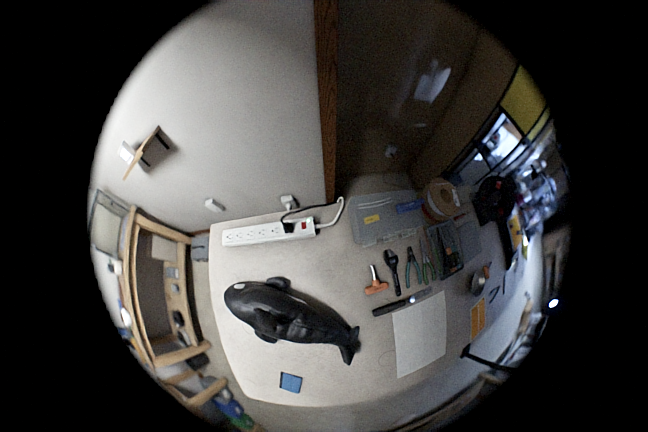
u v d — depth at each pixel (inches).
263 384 8.18
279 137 18.09
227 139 15.41
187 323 23.68
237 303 10.21
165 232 26.77
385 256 15.05
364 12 6.07
